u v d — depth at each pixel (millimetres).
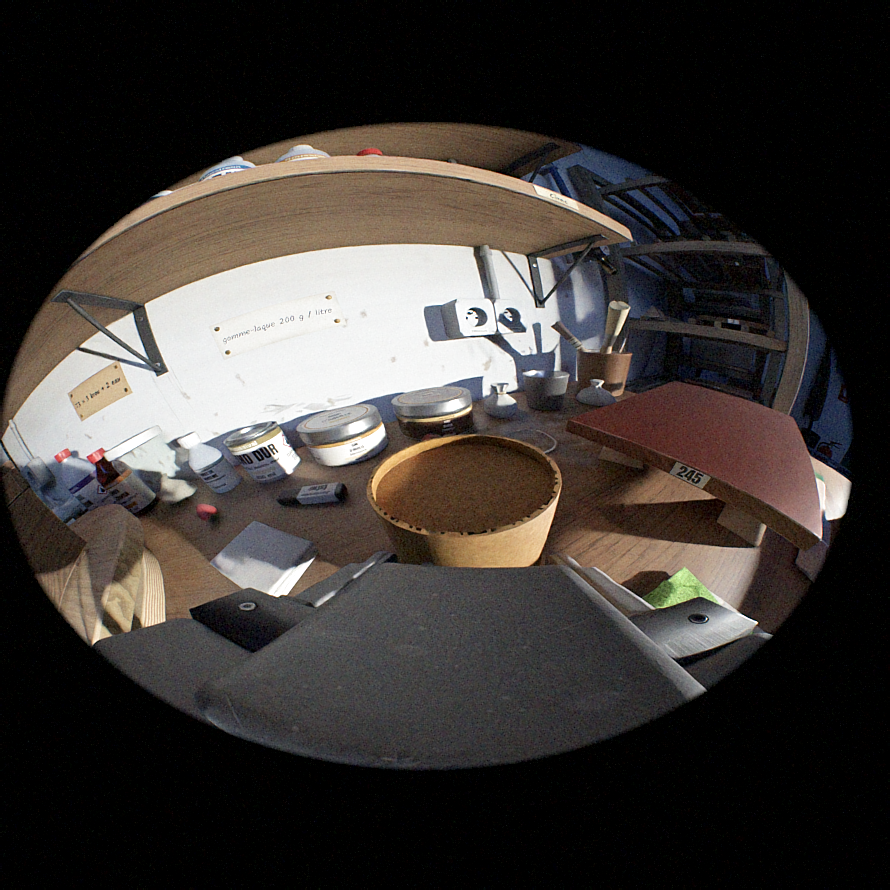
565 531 130
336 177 52
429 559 71
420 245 236
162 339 181
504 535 58
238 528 172
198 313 187
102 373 146
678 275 313
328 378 322
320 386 324
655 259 261
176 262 92
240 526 175
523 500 76
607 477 169
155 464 262
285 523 176
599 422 164
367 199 97
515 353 413
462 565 68
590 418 173
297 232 135
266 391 295
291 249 173
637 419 158
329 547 147
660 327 334
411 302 295
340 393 342
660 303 464
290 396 314
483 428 301
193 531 168
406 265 254
